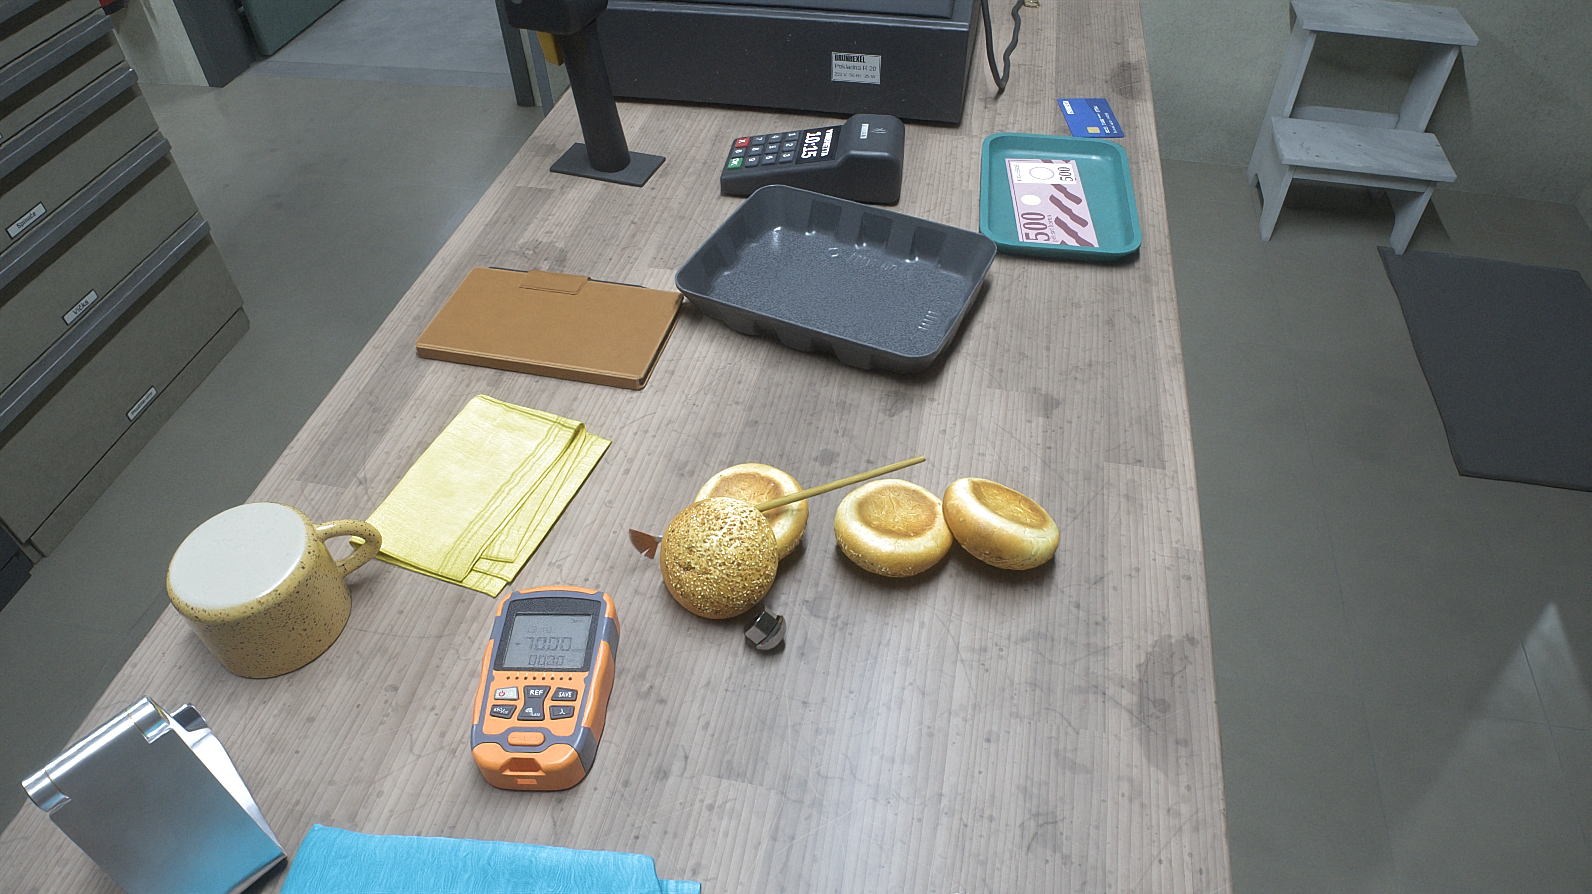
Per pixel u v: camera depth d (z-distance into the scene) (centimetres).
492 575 62.3
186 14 306.1
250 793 52.5
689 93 105.1
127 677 57.7
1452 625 164.6
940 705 55.6
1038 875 48.7
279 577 54.5
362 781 53.0
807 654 58.2
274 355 222.9
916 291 82.1
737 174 91.8
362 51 339.9
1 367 167.1
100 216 183.4
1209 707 55.0
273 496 67.9
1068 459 68.7
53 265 174.7
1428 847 138.1
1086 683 56.3
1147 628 58.8
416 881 48.1
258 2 328.2
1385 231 248.2
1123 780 52.1
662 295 81.0
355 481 68.8
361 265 247.1
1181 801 51.2
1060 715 54.9
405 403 74.3
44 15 164.7
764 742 54.2
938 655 57.9
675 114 105.6
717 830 50.8
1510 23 229.4
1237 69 252.9
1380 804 143.0
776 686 56.7
